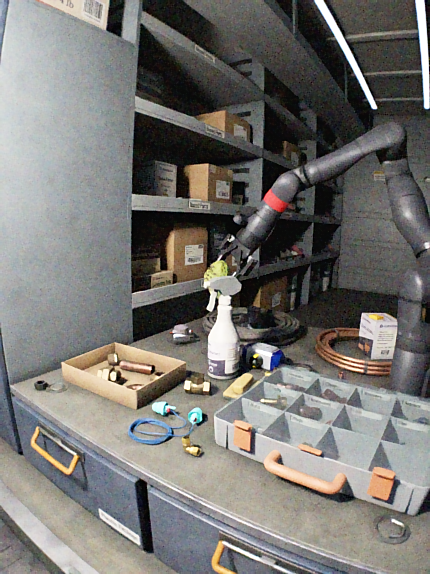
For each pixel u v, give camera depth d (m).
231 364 0.936
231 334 0.929
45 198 0.864
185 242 1.505
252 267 1.021
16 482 0.767
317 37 1.854
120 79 0.995
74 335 1.010
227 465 0.589
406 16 1.449
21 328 0.854
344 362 1.012
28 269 0.853
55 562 0.553
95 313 1.071
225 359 0.928
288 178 0.904
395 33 1.621
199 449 0.613
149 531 0.619
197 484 0.536
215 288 0.909
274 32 1.352
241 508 0.483
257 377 0.964
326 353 1.078
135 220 1.653
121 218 1.109
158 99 1.271
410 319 0.718
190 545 0.514
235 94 1.749
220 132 1.510
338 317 2.544
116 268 1.122
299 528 0.440
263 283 2.187
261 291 2.179
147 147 1.632
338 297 3.270
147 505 0.616
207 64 1.373
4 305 0.805
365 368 0.969
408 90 2.461
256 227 0.981
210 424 0.723
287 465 0.560
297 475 0.502
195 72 1.463
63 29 0.783
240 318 1.434
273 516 0.466
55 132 0.849
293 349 1.189
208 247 1.696
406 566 0.351
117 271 1.128
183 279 1.529
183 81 1.574
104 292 1.092
